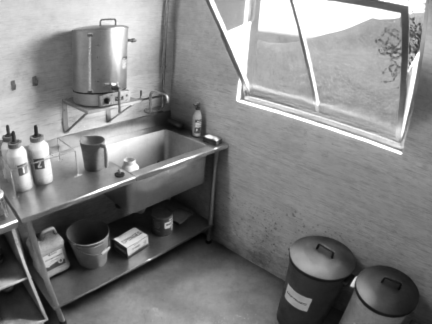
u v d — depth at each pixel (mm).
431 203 1427
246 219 2374
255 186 2231
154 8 2124
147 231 2417
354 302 1491
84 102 1727
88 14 1777
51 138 1906
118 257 2114
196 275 2287
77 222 2043
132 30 2069
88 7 1756
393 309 1305
